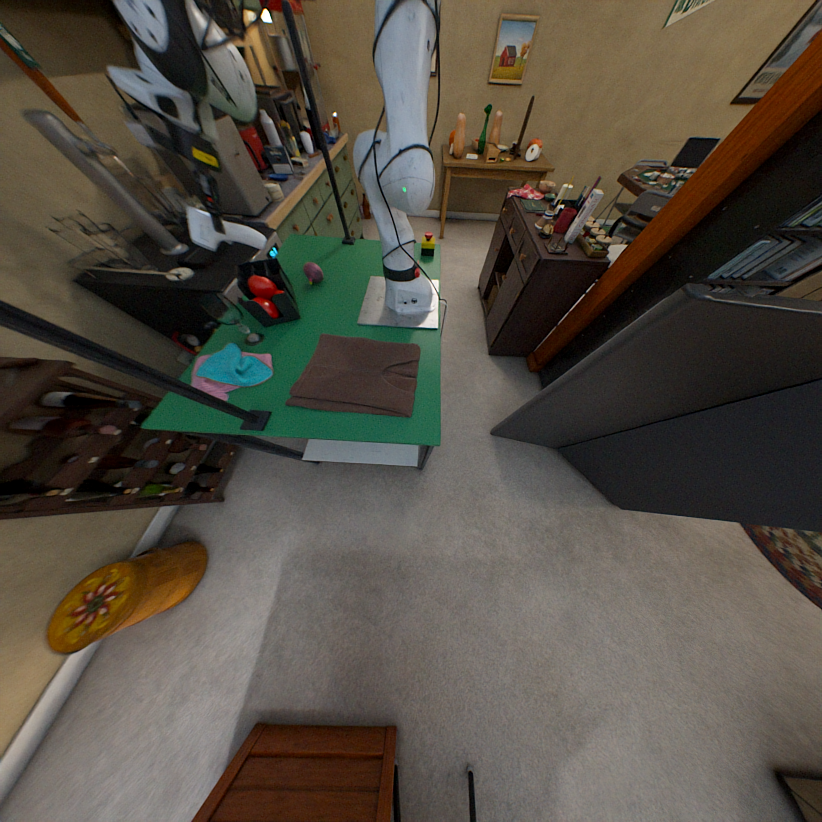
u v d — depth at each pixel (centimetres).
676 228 80.0
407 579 105.6
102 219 87.5
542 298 128.4
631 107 228.2
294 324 68.8
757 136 62.0
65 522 81.9
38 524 76.4
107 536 92.9
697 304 40.6
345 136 195.9
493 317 171.7
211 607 98.6
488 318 184.5
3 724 73.6
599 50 201.0
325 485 126.4
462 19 190.5
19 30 71.0
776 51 200.6
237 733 81.7
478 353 184.6
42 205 74.6
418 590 103.6
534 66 208.8
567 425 102.1
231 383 55.2
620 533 118.9
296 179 135.5
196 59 29.9
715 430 69.0
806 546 118.8
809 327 40.4
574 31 193.5
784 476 62.6
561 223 117.0
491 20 190.4
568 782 78.7
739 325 42.6
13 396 58.3
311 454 112.9
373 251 93.9
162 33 27.7
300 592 102.0
